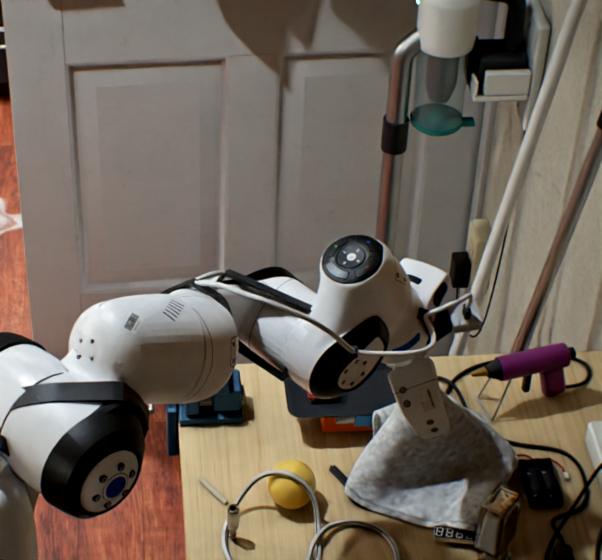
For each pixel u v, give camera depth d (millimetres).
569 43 2284
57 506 1460
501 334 2978
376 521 2027
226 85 2942
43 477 1447
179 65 2916
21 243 3751
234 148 3032
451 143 3068
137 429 1472
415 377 1860
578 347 2458
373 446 2034
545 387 2182
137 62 2894
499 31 2848
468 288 3229
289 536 2007
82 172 3051
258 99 2966
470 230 3055
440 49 2568
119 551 3017
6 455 1484
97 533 3052
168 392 1540
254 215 3139
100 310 1510
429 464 2039
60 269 3183
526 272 2770
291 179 3100
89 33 2844
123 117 2969
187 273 3231
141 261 3193
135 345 1492
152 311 1522
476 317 1856
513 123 2825
